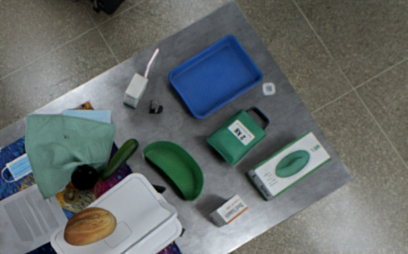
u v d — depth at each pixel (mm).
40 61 2389
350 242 2277
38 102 2365
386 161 2320
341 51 2384
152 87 1454
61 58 2390
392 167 2316
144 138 1437
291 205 1411
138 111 1446
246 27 1474
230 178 1421
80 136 1430
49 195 1414
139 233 1119
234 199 1313
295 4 2413
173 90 1453
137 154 1431
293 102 1446
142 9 2416
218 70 1456
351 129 2339
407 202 2296
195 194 1399
